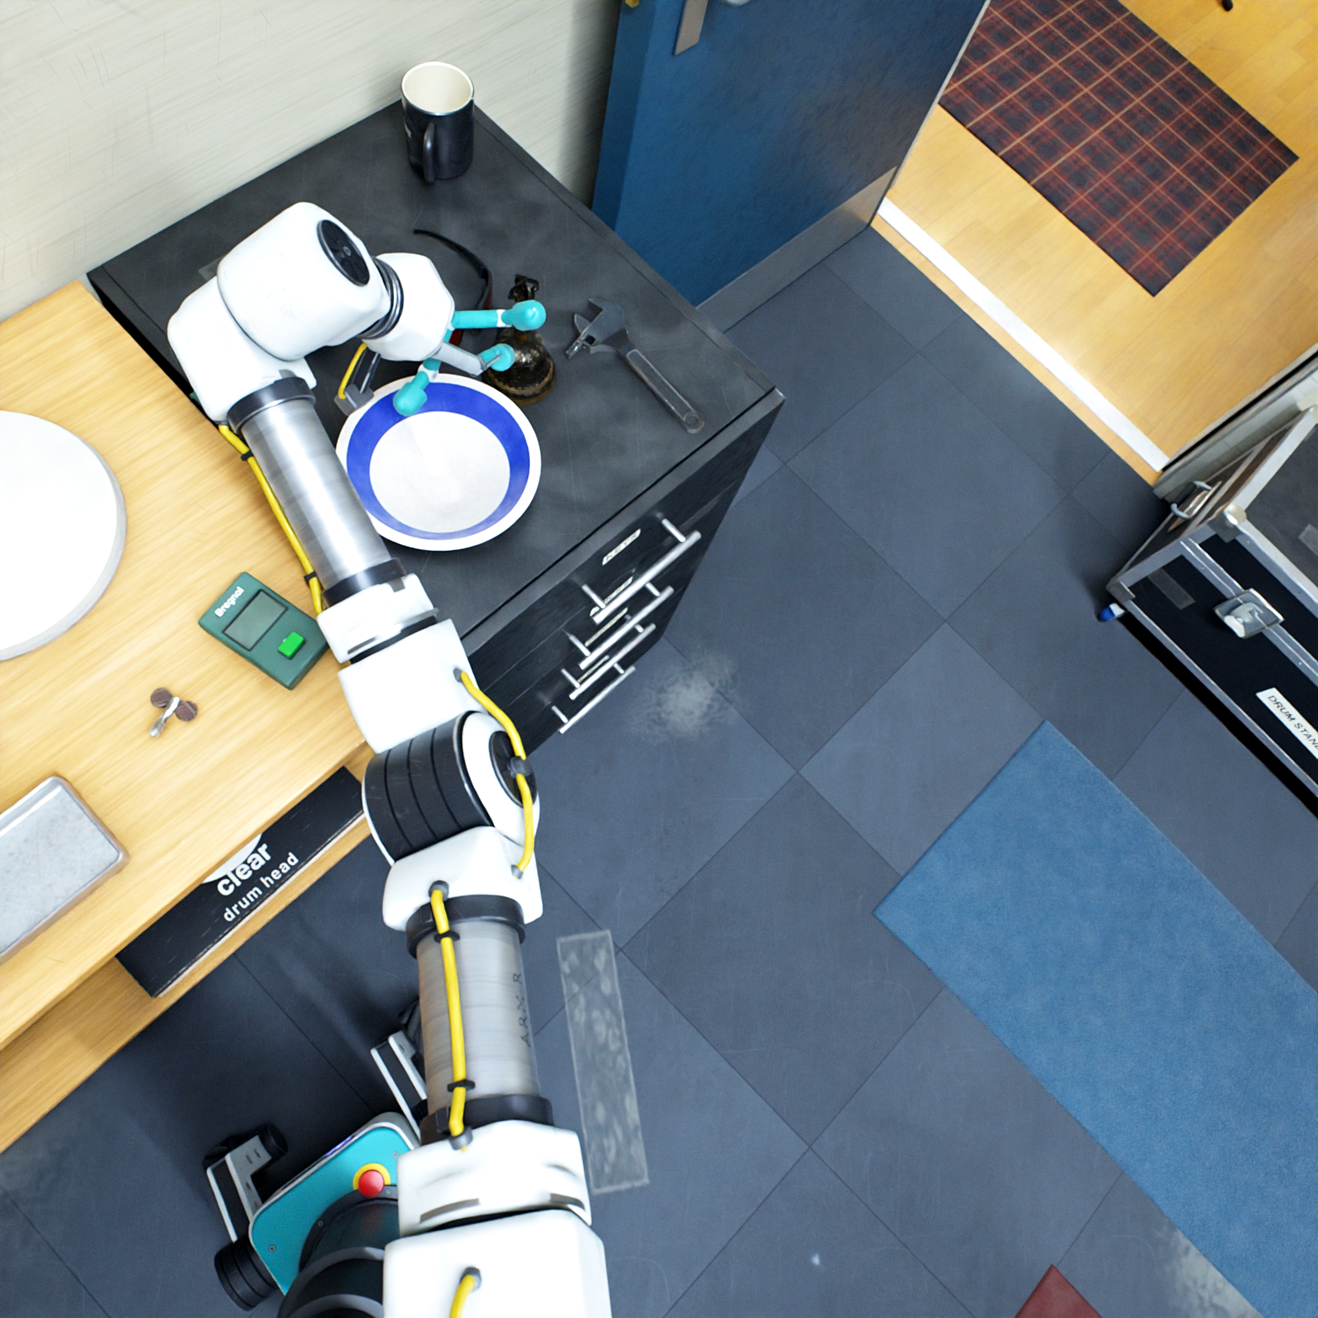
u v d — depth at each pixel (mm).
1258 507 1698
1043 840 1947
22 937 769
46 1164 1491
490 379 1008
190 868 830
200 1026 1591
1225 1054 1877
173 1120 1542
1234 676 1916
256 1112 1567
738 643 1966
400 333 706
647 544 1140
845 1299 1633
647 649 1852
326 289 582
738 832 1849
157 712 865
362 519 647
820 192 1933
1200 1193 1786
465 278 1058
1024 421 2265
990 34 2662
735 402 1069
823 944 1813
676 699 1908
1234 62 2836
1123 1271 1724
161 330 978
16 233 910
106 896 812
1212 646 1907
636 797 1836
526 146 1402
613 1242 1600
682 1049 1713
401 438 946
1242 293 2531
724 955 1776
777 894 1826
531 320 783
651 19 1108
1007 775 1976
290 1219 1187
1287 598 1700
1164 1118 1818
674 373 1067
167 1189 1511
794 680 1963
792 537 2061
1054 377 2322
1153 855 1979
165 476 932
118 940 803
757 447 1175
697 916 1789
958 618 2072
